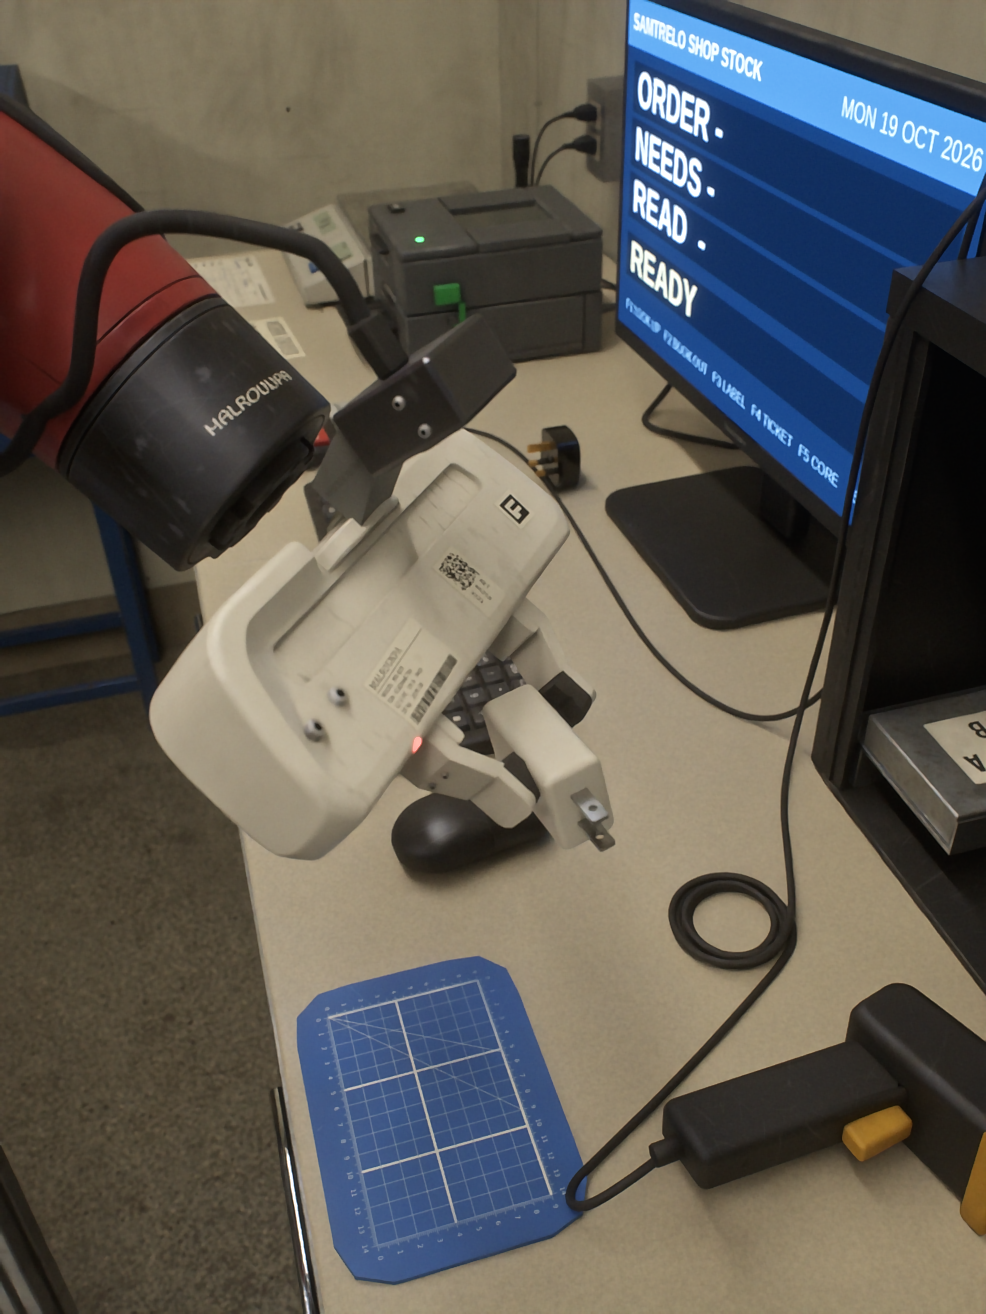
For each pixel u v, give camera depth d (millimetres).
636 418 1336
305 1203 624
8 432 404
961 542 763
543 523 483
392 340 369
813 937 750
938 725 795
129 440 385
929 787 751
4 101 387
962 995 713
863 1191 619
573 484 1201
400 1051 689
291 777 349
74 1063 1806
